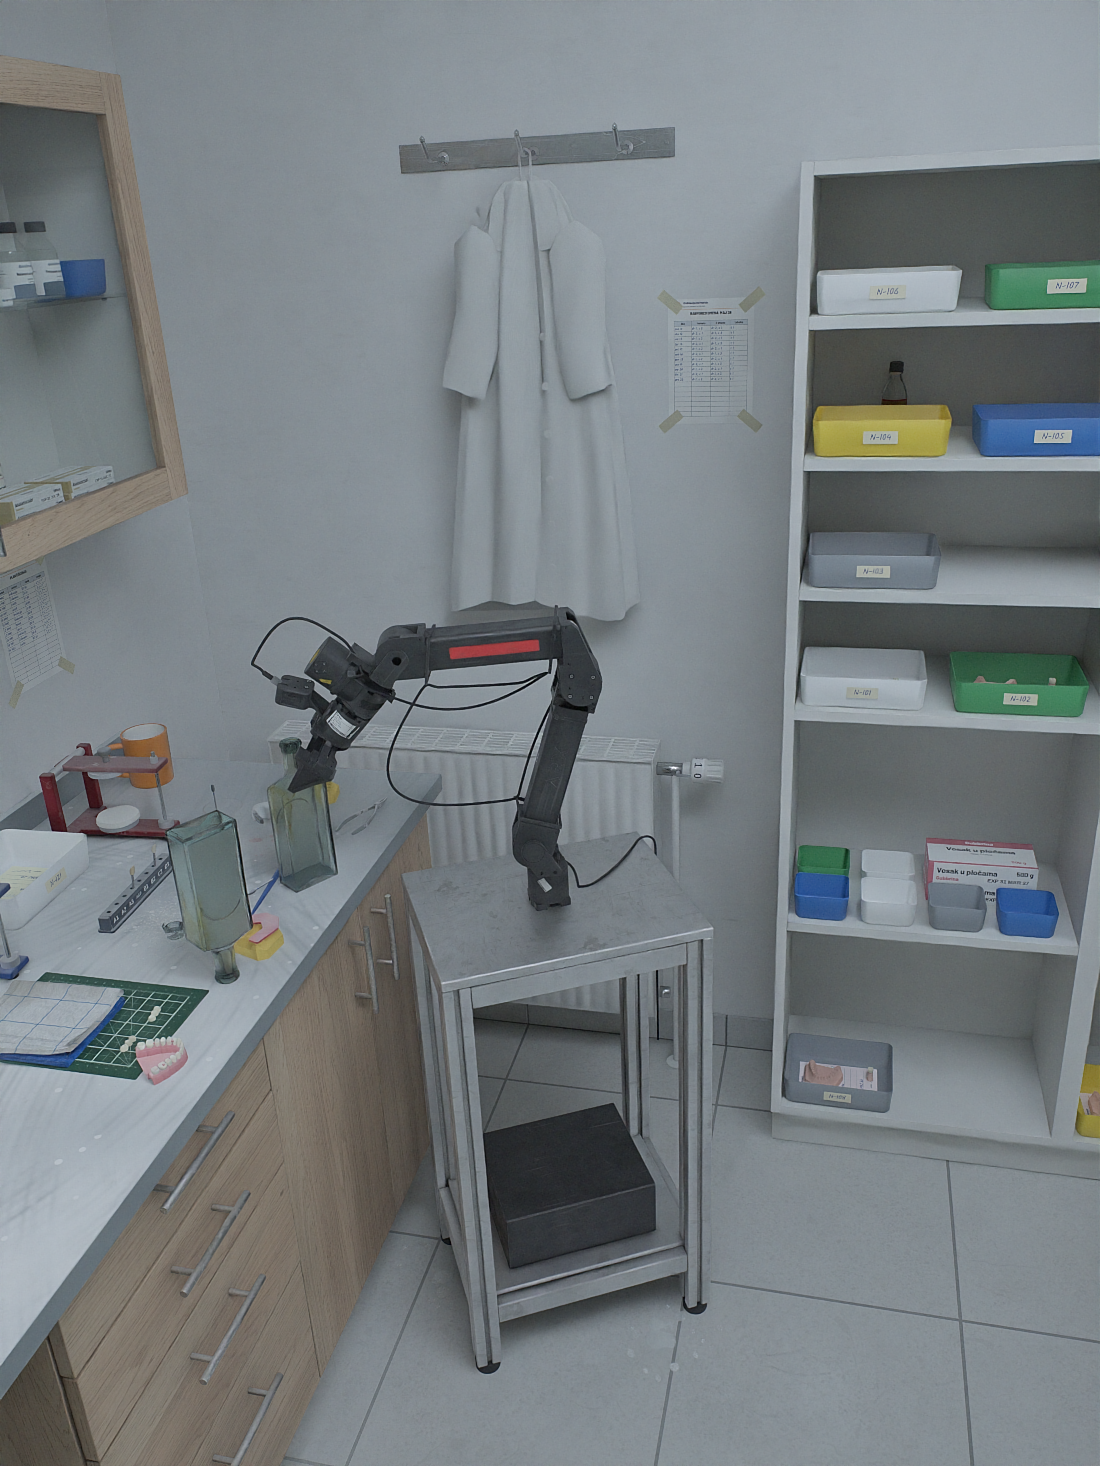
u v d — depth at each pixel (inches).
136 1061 56.29
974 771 89.15
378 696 65.21
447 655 64.55
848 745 90.66
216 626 100.90
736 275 80.76
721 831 97.32
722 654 91.43
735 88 76.47
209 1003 60.49
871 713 77.27
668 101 77.65
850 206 76.50
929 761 89.66
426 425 89.85
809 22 74.14
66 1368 47.65
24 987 61.03
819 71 75.03
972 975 95.77
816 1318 78.99
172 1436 55.31
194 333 91.29
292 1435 68.39
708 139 77.96
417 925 70.98
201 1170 56.72
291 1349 67.66
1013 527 81.78
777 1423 72.31
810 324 69.13
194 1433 57.29
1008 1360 75.49
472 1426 73.05
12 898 66.76
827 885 86.90
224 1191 58.93
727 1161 92.36
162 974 63.06
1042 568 77.08
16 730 78.31
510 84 79.43
